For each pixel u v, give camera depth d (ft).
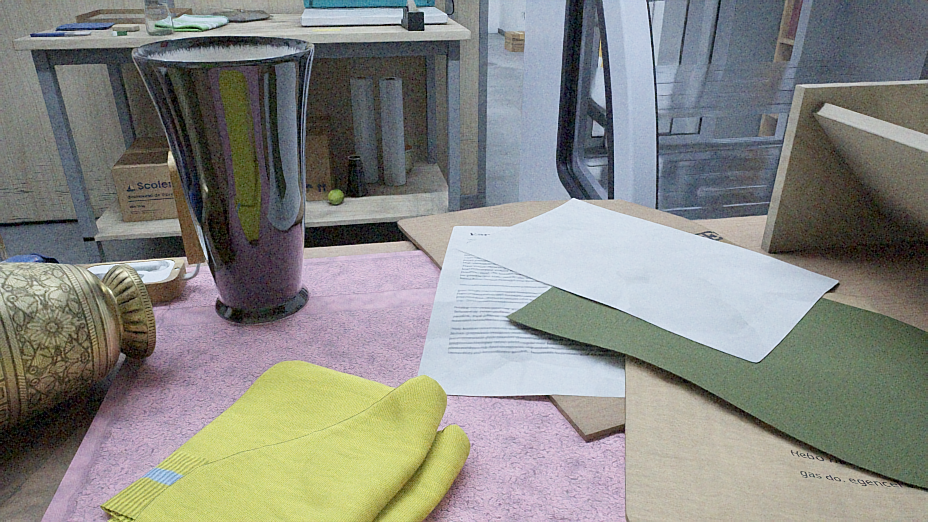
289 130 1.090
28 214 9.298
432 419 0.855
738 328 1.188
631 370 1.041
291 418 0.940
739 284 1.342
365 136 8.546
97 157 9.130
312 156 7.982
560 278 1.350
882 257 1.519
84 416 1.005
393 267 1.443
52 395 0.941
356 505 0.745
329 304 1.293
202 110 1.002
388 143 8.494
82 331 0.950
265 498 0.798
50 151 8.988
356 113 8.433
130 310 1.035
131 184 7.420
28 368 0.891
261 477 0.831
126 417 0.981
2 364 0.863
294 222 1.178
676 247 1.527
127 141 8.785
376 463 0.820
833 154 1.455
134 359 1.119
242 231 1.121
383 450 0.843
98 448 0.920
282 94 1.042
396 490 0.788
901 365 1.080
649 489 0.833
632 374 1.033
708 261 1.455
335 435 0.880
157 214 7.629
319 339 1.176
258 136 1.049
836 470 0.878
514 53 24.728
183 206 1.211
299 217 1.191
